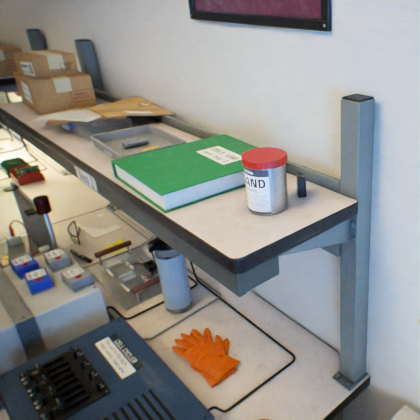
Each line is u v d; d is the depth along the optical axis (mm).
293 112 1055
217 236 771
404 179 883
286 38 993
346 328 1072
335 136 981
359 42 856
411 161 857
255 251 729
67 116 1312
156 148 1101
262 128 1160
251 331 1297
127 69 1623
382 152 901
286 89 1047
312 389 1111
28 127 1376
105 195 1094
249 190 831
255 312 1373
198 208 869
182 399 963
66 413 930
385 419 1178
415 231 905
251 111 1171
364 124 854
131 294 1446
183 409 940
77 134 1301
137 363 1054
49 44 2139
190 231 787
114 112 1339
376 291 1045
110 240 1761
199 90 1320
